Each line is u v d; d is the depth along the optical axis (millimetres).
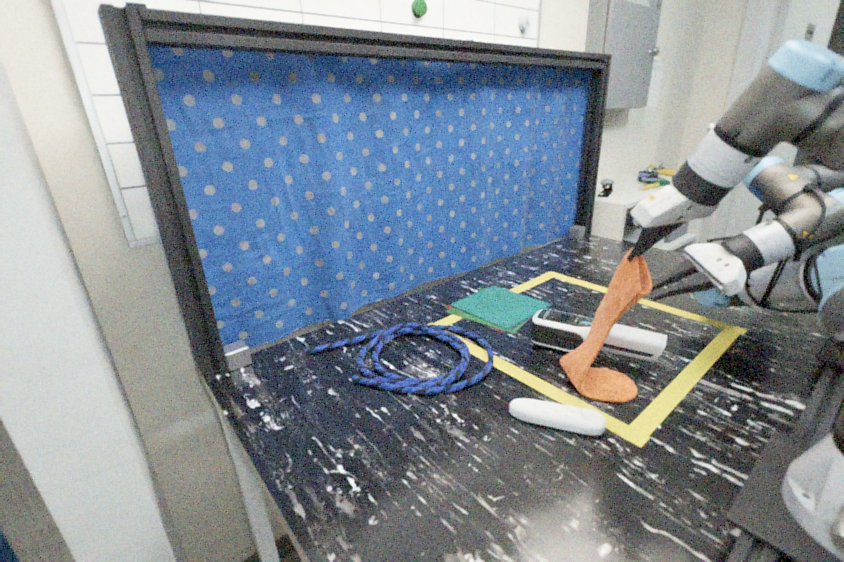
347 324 890
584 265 1167
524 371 708
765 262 637
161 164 597
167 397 903
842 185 664
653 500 470
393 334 822
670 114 2062
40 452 535
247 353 750
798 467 417
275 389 687
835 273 573
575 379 644
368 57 777
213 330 698
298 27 658
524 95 1114
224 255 737
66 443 550
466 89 990
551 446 550
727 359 720
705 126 2131
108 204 748
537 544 427
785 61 393
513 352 765
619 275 632
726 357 725
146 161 577
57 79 664
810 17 2170
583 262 1190
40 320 499
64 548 581
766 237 630
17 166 452
